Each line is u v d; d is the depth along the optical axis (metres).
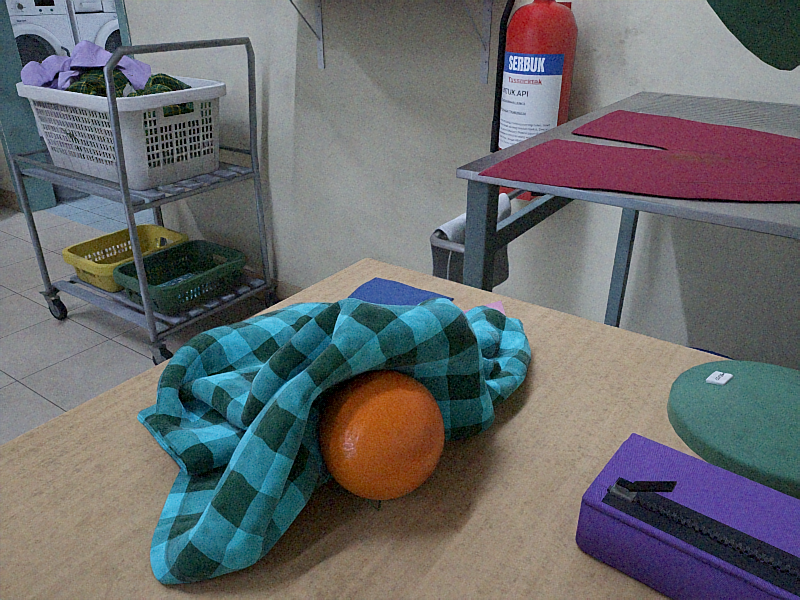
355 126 1.812
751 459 0.414
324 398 0.388
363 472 0.358
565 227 1.554
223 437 0.421
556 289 1.631
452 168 1.677
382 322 0.369
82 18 4.044
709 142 0.848
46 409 1.738
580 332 0.597
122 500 0.402
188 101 1.773
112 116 1.567
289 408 0.345
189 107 1.891
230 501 0.337
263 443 0.344
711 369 0.506
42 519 0.387
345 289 0.680
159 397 0.440
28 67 1.827
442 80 1.600
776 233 0.577
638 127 0.938
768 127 0.962
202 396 0.448
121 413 0.483
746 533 0.327
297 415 0.345
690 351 0.566
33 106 1.890
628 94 1.358
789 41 0.359
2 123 3.019
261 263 2.283
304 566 0.356
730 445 0.425
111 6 4.172
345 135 1.845
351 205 1.931
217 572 0.336
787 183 0.672
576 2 1.350
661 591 0.338
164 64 2.189
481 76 1.531
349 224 1.965
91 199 3.435
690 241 1.396
